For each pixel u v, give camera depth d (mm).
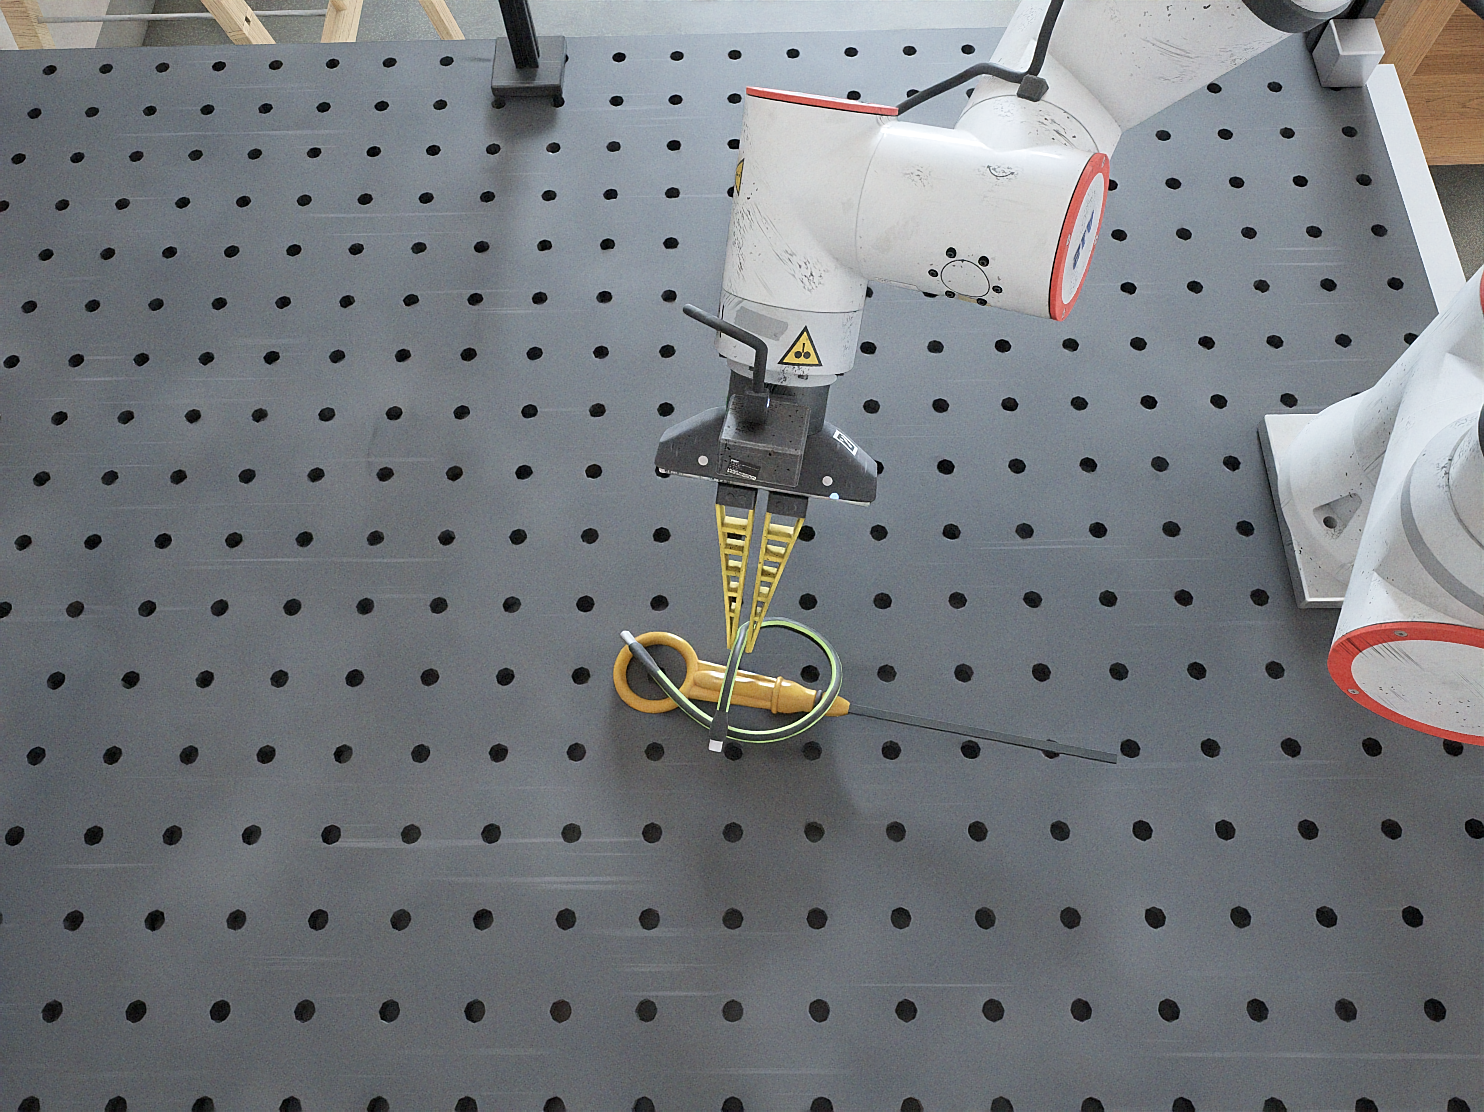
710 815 694
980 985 649
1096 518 771
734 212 585
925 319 844
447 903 677
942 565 760
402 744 718
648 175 911
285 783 710
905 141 537
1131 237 871
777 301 578
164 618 760
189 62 979
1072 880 672
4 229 906
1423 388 597
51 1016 665
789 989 651
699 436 635
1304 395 808
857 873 677
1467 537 483
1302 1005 640
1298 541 741
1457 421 521
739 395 573
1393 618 524
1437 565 495
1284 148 904
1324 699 714
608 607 754
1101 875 673
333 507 791
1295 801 688
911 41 965
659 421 813
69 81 973
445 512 787
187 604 763
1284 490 748
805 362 591
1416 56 1568
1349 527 702
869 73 951
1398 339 825
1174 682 721
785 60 960
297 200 911
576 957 662
